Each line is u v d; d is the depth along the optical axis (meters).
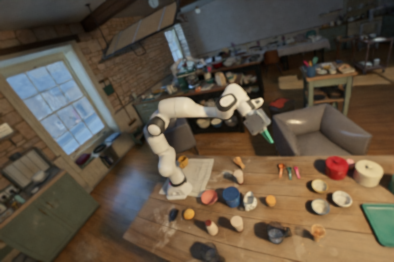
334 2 4.740
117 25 3.681
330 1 4.769
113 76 3.566
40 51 2.258
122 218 2.107
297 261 0.650
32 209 1.642
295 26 5.598
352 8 4.513
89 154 2.905
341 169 0.855
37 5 1.732
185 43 6.745
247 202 0.993
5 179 1.858
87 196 2.231
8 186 1.780
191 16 6.805
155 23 2.081
